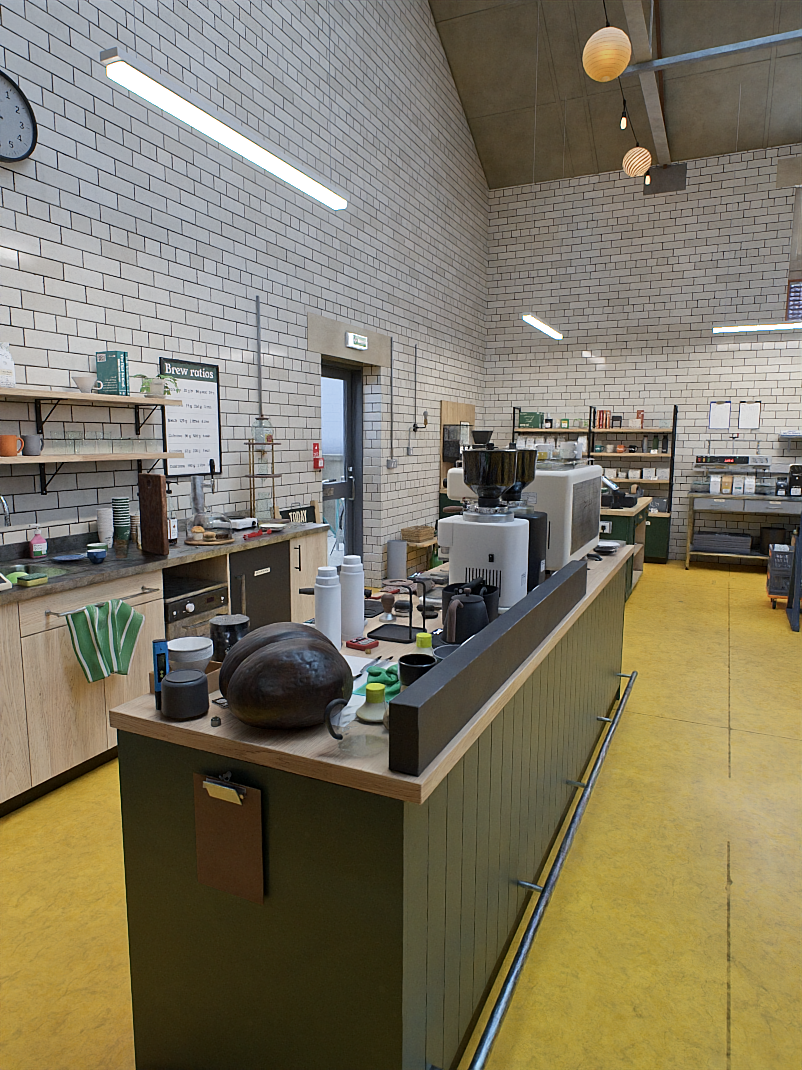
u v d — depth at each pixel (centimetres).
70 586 286.0
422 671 142.1
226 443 467.3
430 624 221.0
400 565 686.6
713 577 760.7
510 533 225.4
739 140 772.8
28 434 334.8
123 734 149.6
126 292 382.7
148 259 395.4
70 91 343.2
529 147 838.3
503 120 812.1
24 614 270.0
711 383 828.0
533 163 858.2
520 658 180.8
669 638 527.0
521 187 893.2
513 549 226.4
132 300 386.9
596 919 218.6
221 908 143.7
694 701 400.7
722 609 617.9
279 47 491.2
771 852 254.6
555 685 234.1
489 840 173.0
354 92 587.6
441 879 142.4
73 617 282.7
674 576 765.0
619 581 368.1
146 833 150.5
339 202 346.8
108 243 369.7
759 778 310.1
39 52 327.0
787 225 775.3
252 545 395.4
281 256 509.5
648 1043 173.8
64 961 199.8
